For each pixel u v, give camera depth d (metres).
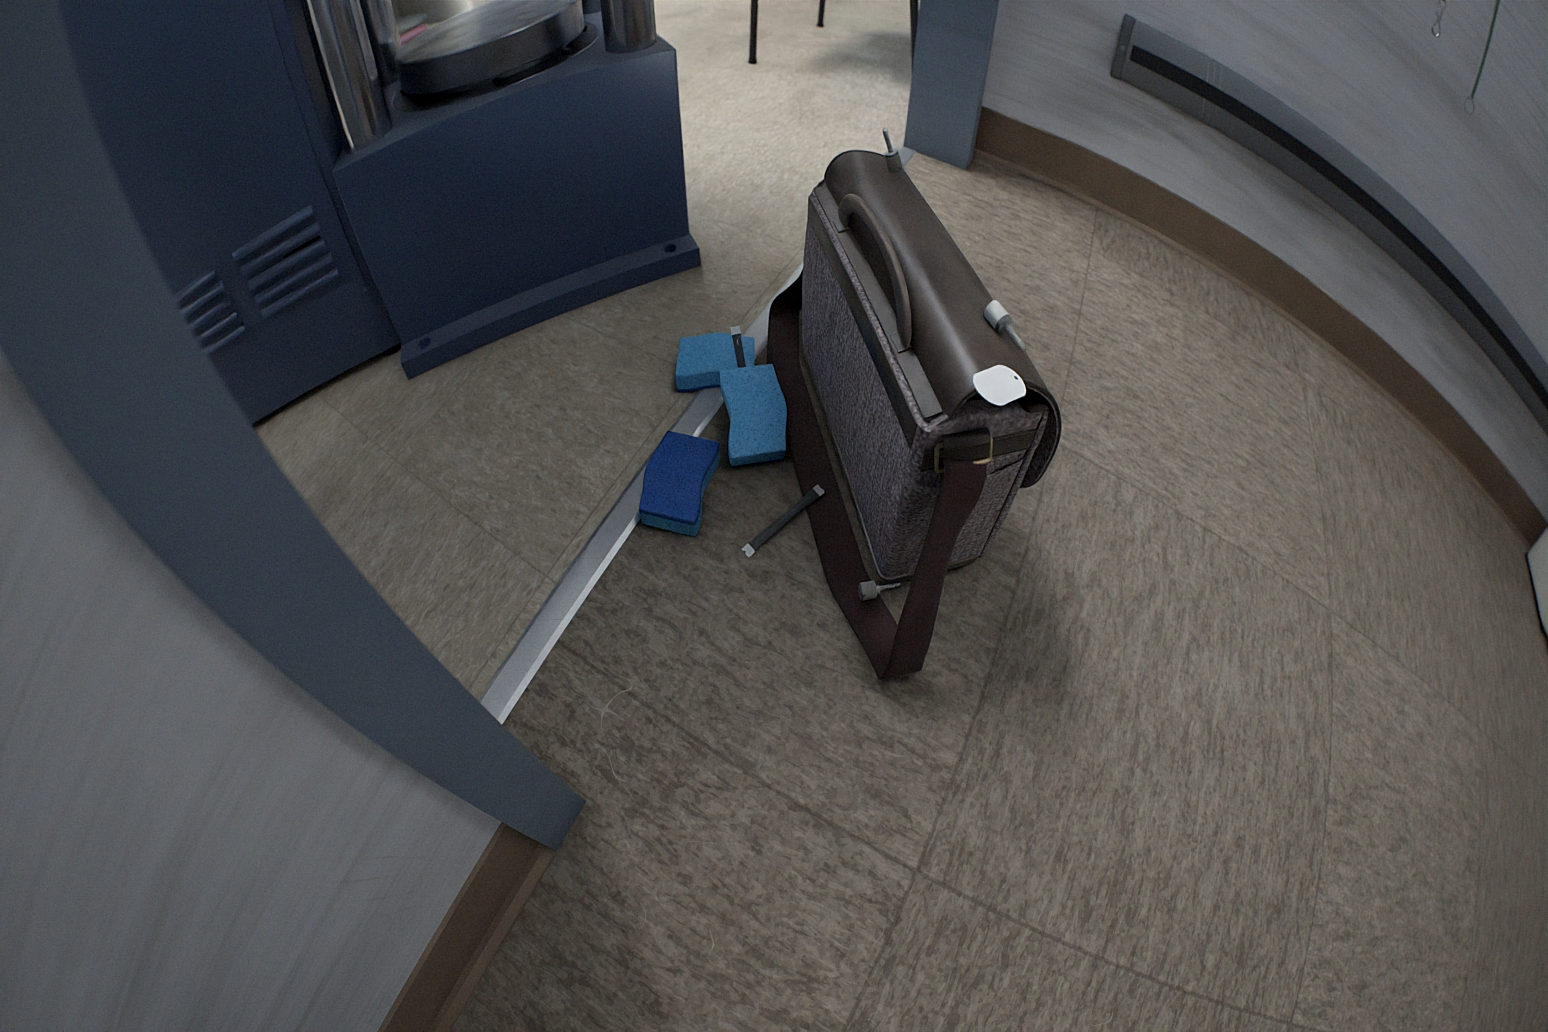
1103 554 0.633
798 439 0.713
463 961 0.392
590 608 0.603
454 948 0.373
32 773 0.073
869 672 0.568
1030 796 0.499
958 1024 0.398
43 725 0.080
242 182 0.507
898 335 0.482
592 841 0.484
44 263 0.057
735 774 0.519
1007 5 0.888
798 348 0.795
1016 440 0.469
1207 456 0.714
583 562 0.627
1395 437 0.763
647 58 0.666
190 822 0.147
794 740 0.535
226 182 0.491
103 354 0.084
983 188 1.060
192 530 0.128
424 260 0.713
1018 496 0.675
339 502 0.672
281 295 0.641
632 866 0.474
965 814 0.495
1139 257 0.971
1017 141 1.076
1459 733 0.444
